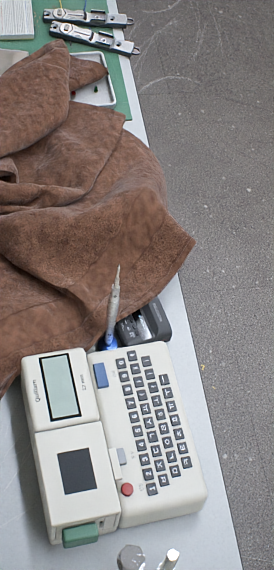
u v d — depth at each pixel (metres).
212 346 1.845
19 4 1.212
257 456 1.715
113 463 0.796
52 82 1.066
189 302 1.901
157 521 0.830
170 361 0.880
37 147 1.065
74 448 0.800
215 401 1.773
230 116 2.236
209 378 1.801
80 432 0.810
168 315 0.962
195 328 1.865
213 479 0.860
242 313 1.900
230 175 2.121
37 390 0.829
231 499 1.658
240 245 2.004
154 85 2.268
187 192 2.075
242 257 1.985
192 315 1.883
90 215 0.949
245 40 2.413
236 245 2.003
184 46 2.369
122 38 1.210
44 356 0.850
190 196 2.069
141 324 0.931
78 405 0.824
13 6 1.208
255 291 1.937
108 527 0.797
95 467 0.792
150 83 2.271
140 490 0.798
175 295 0.978
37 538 0.808
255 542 1.615
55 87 1.063
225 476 1.684
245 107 2.261
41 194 0.977
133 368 0.867
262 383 1.808
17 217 0.950
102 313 0.928
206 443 0.881
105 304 0.938
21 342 0.901
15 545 0.802
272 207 2.079
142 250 0.961
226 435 1.733
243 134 2.205
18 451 0.854
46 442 0.801
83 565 0.798
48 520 0.775
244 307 1.910
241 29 2.438
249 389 1.797
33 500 0.828
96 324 0.925
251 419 1.759
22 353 0.896
